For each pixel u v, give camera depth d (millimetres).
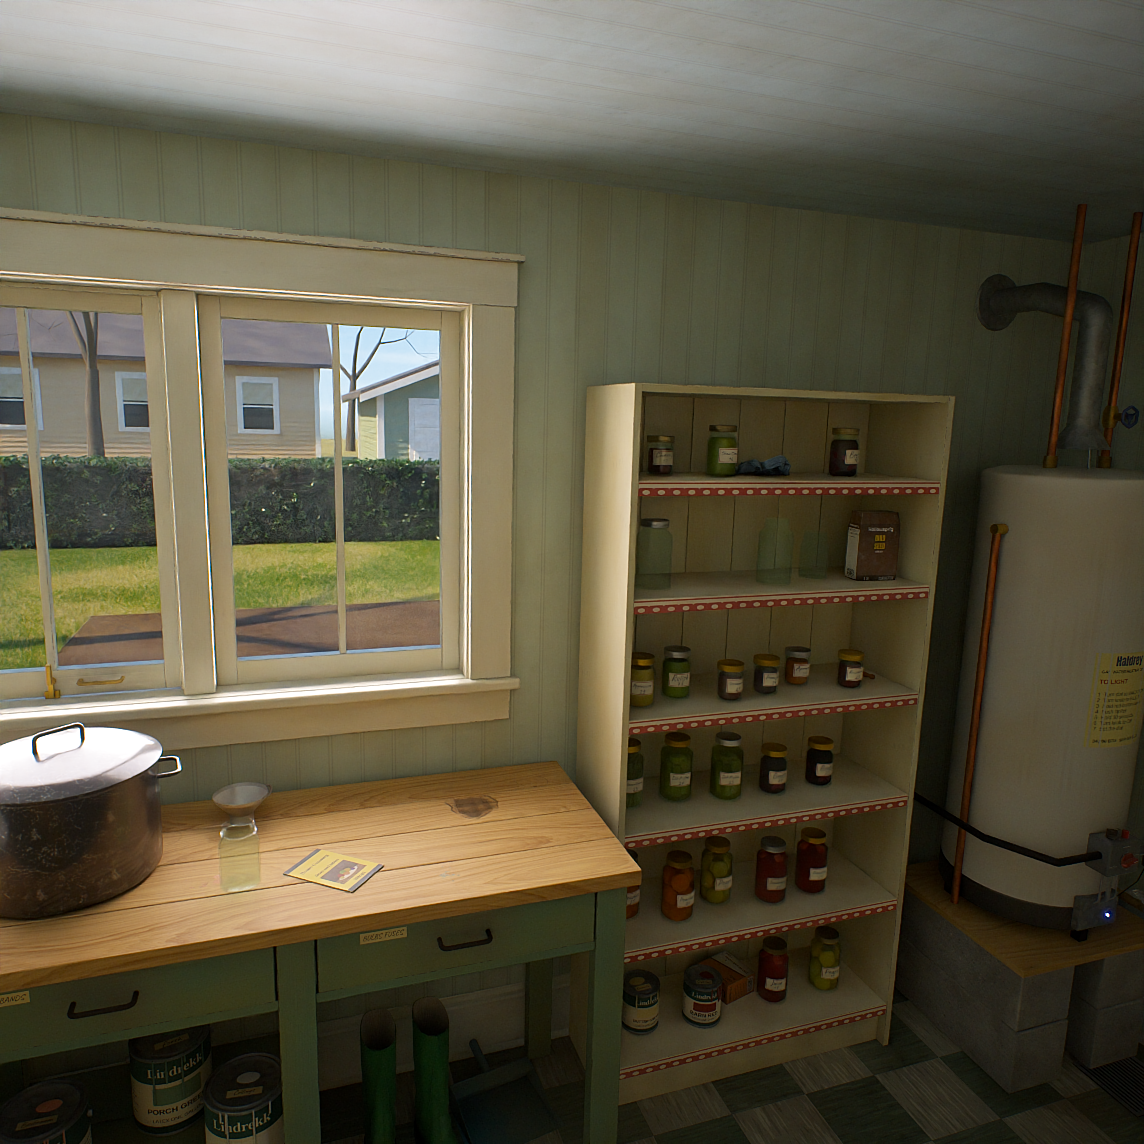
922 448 2258
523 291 2101
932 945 2586
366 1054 1977
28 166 1728
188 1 1215
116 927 1532
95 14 1263
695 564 2356
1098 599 2162
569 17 1234
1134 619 2178
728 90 1490
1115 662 2189
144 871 1673
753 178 2025
